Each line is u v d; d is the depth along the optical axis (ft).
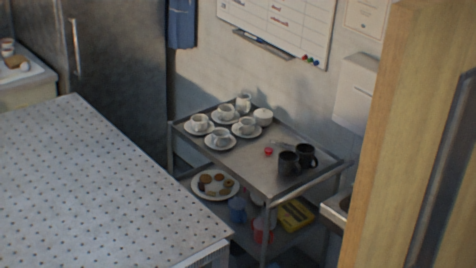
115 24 9.938
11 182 7.519
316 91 8.657
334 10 7.823
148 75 10.955
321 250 9.837
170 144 9.135
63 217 7.017
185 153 12.315
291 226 8.768
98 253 6.547
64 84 10.033
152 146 11.885
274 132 9.093
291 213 9.024
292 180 8.061
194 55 10.825
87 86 10.122
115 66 10.338
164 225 7.011
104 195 7.416
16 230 6.776
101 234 6.810
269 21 8.872
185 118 9.154
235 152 8.554
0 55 10.432
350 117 7.801
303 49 8.510
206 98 10.996
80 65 9.597
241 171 8.164
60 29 9.351
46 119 8.857
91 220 7.003
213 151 8.540
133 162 8.060
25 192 7.367
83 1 9.326
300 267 9.737
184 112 11.787
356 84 7.525
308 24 8.267
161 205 7.321
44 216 7.010
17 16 10.672
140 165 8.011
